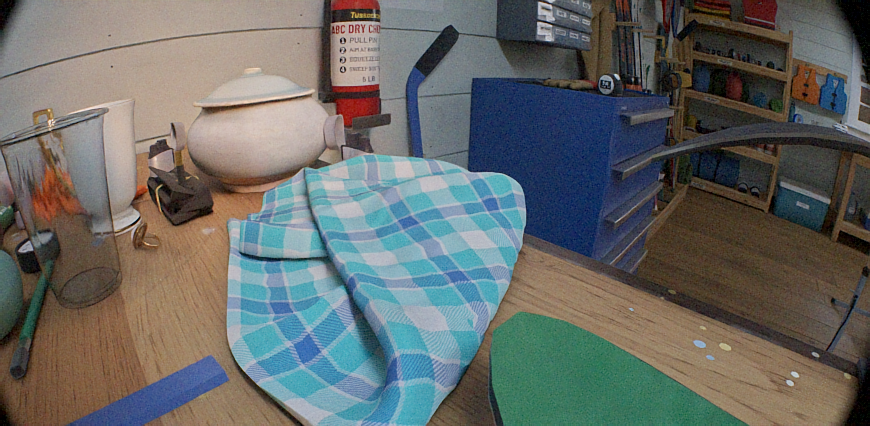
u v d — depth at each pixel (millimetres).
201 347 190
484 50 1216
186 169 507
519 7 1136
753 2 2492
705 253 2241
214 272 263
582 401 135
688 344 196
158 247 291
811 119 2681
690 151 193
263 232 267
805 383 145
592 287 258
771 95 2972
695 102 3664
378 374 176
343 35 752
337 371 178
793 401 136
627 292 251
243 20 688
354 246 256
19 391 122
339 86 796
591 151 997
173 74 626
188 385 157
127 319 201
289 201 372
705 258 2178
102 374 155
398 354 153
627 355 159
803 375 151
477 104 1219
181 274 257
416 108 1053
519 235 297
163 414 143
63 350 162
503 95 1143
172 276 253
